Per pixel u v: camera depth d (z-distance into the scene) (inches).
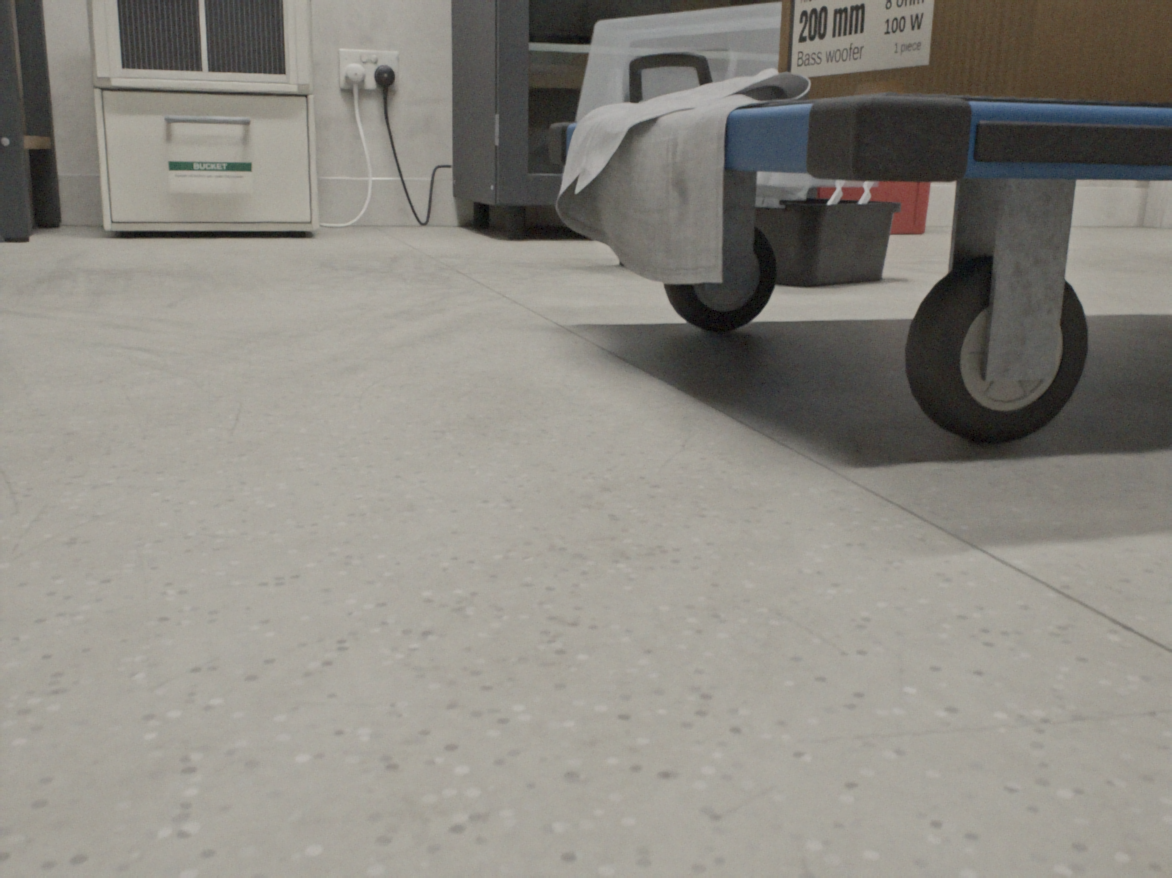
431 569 16.30
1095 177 20.13
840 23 27.73
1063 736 11.88
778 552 17.28
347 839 9.87
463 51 84.41
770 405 27.57
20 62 78.42
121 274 53.09
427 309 43.26
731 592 15.65
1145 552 17.60
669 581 16.01
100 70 70.10
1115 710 12.47
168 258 61.17
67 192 83.62
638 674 13.12
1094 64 22.58
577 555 16.98
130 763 11.02
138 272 54.07
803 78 25.62
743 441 24.01
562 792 10.66
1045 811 10.50
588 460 22.28
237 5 71.88
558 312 43.13
